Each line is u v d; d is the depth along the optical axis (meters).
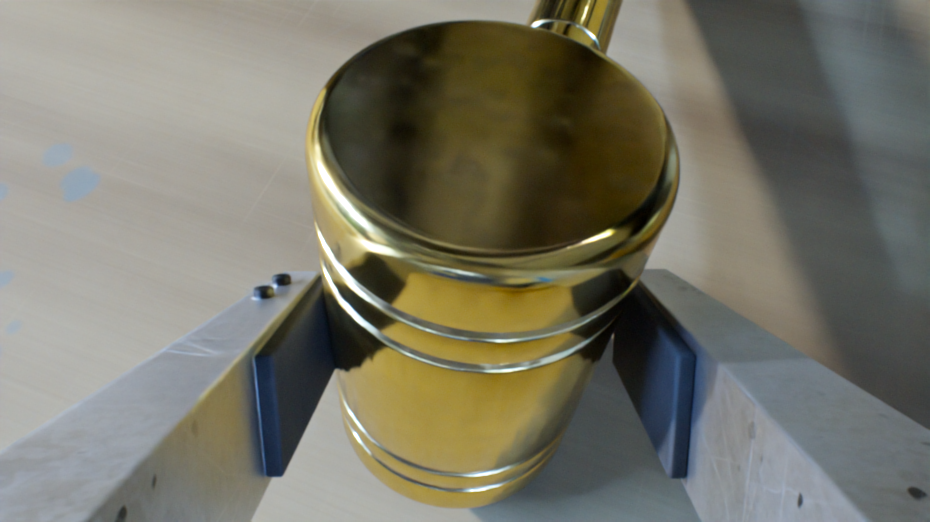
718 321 0.077
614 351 0.103
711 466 0.067
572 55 0.082
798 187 0.155
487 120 0.074
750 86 0.170
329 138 0.070
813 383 0.060
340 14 0.186
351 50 0.179
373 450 0.107
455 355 0.074
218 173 0.160
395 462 0.104
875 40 0.178
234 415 0.067
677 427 0.073
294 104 0.170
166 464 0.052
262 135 0.165
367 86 0.076
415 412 0.088
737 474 0.060
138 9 0.188
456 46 0.082
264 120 0.167
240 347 0.071
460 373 0.077
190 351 0.070
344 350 0.090
